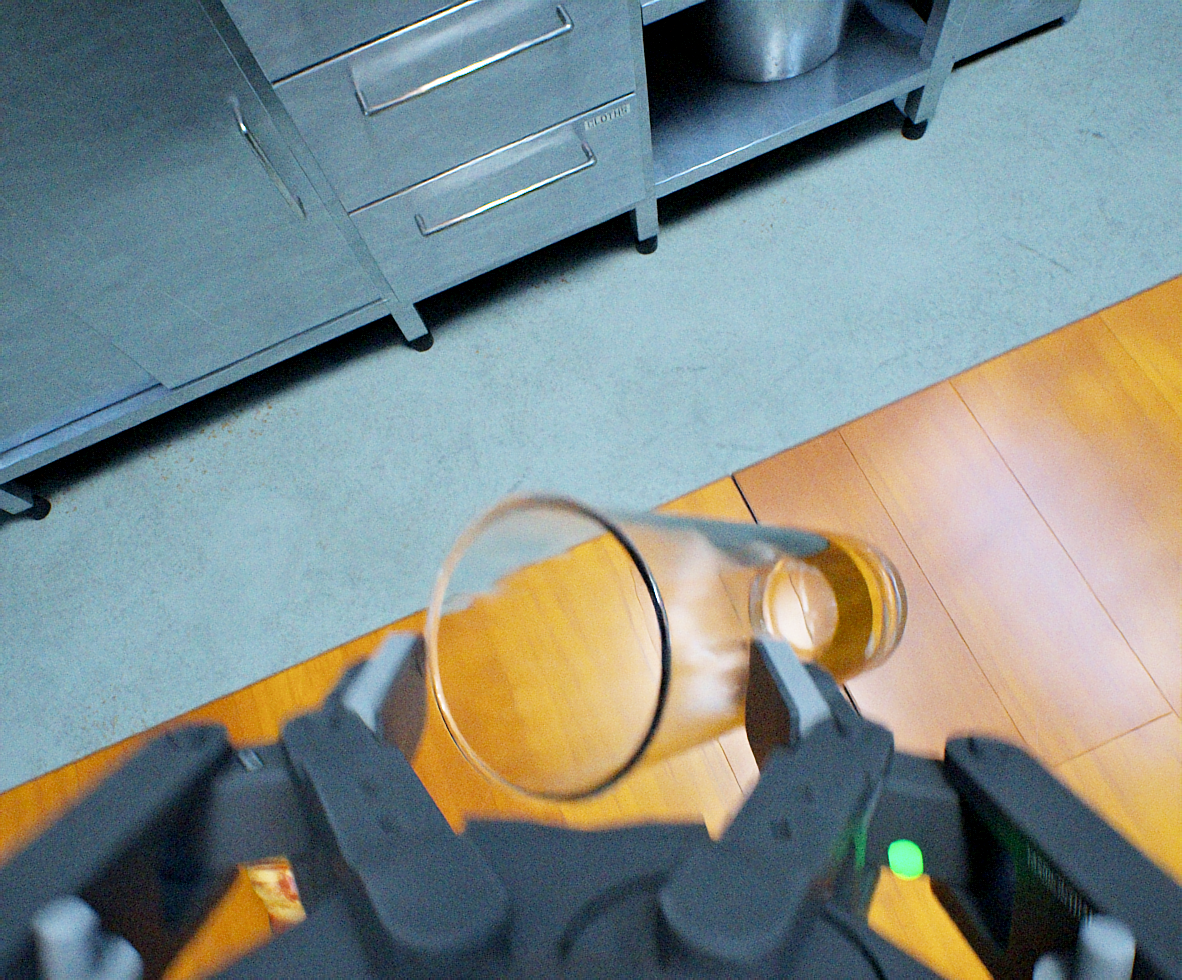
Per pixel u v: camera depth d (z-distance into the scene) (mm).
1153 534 514
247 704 555
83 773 553
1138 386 549
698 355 1471
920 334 1427
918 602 519
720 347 1471
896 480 549
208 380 1387
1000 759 120
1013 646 502
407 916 76
